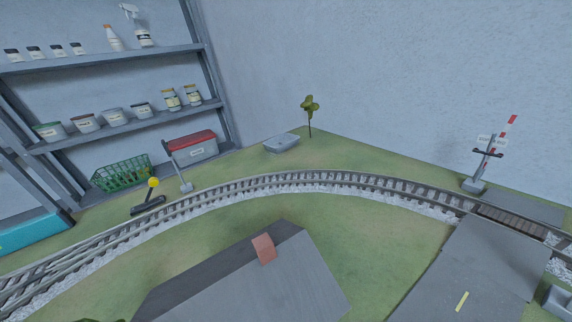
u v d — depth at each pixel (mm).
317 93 585
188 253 273
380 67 397
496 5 245
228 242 279
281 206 329
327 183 355
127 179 1249
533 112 254
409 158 400
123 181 1310
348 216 289
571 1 204
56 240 337
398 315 177
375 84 420
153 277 248
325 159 446
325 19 460
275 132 942
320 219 292
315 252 142
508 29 245
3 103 1007
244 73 972
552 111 241
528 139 267
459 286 190
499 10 245
